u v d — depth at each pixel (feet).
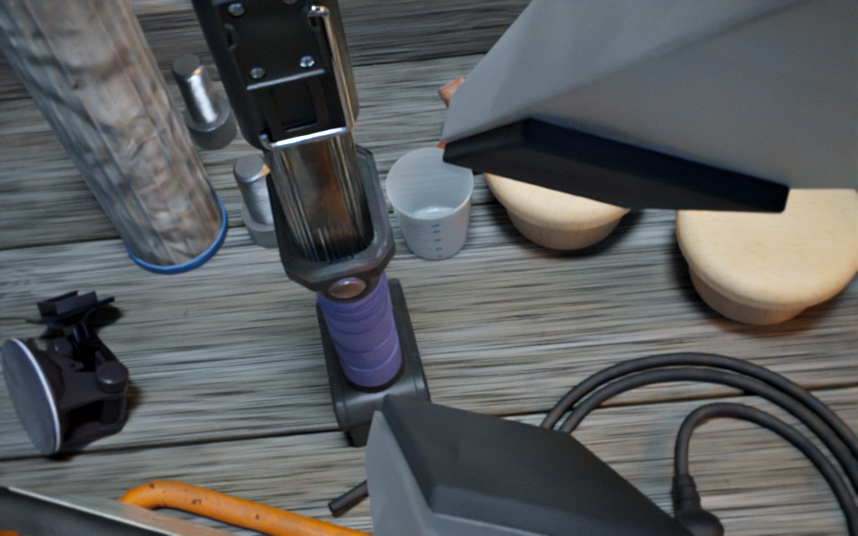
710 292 1.855
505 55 0.241
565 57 0.181
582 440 1.781
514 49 0.232
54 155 2.199
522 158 0.243
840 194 1.765
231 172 2.138
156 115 1.690
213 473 1.806
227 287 1.997
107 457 1.838
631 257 1.958
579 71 0.169
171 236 1.919
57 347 1.866
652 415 1.794
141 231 1.891
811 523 1.679
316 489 1.776
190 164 1.847
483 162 0.282
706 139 0.190
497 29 2.180
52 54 1.480
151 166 1.748
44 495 1.260
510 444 0.286
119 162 1.708
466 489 0.222
